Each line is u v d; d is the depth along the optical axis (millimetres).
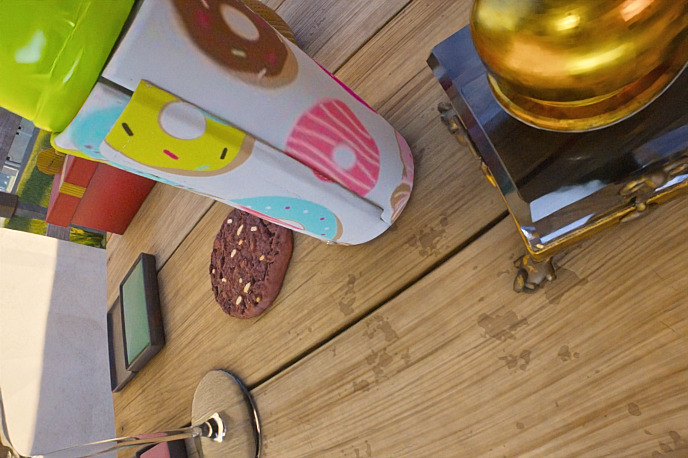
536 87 73
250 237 235
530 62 69
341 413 172
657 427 96
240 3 95
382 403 160
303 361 195
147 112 77
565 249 119
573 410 112
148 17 69
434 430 142
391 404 157
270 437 197
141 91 74
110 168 353
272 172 114
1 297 572
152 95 77
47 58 64
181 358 278
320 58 255
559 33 62
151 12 69
